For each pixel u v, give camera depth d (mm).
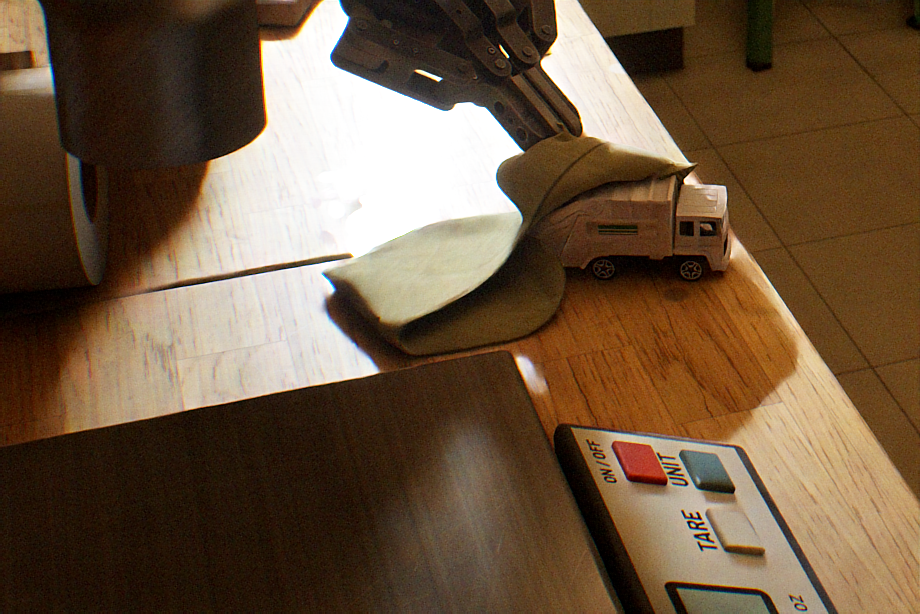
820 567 718
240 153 998
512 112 901
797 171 2854
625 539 643
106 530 615
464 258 900
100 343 842
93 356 833
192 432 661
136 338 845
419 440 659
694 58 3194
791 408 806
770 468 770
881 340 2460
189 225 932
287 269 899
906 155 2903
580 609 585
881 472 769
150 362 829
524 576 598
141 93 463
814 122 2995
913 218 2736
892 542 731
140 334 848
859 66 3176
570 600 589
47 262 839
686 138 2942
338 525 619
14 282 846
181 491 633
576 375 825
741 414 802
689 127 2975
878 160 2888
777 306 875
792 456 777
